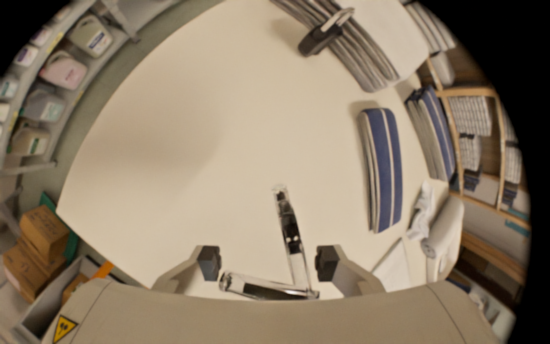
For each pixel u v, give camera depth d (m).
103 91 0.610
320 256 0.095
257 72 0.141
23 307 0.504
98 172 0.154
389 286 0.315
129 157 0.157
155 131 0.152
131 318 0.050
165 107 0.143
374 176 0.188
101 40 0.336
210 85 0.141
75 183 0.151
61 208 0.157
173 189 0.179
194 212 0.193
